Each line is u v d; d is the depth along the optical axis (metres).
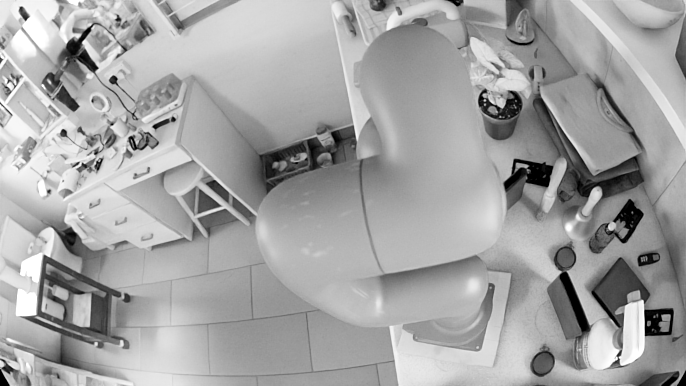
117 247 2.297
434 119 0.198
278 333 1.613
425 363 0.576
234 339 1.660
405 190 0.202
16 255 1.894
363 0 1.070
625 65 0.522
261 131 1.957
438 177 0.197
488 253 0.643
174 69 1.499
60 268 1.487
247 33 1.419
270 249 0.227
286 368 1.508
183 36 1.360
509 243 0.638
